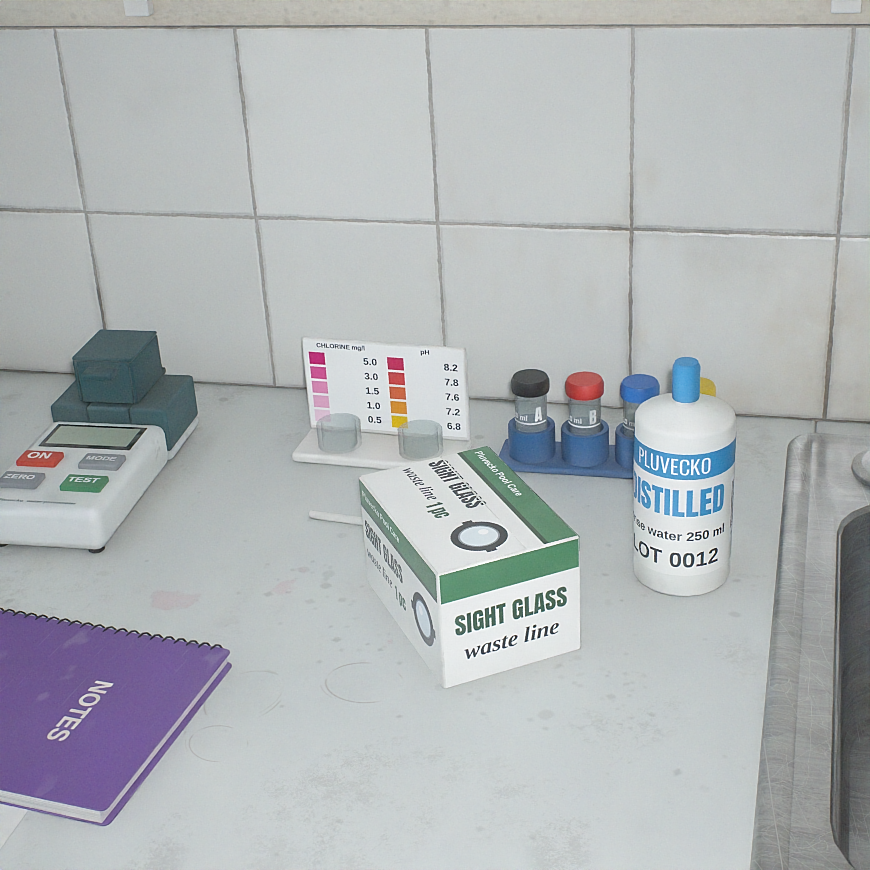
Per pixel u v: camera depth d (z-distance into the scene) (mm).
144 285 1236
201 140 1162
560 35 1055
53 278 1255
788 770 780
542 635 875
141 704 848
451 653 854
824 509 1018
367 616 936
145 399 1130
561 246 1128
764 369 1133
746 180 1070
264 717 850
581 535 1010
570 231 1121
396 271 1172
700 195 1083
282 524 1045
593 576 963
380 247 1166
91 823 776
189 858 750
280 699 864
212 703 864
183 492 1095
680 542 915
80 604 967
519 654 875
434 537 863
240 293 1217
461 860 738
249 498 1081
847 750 1053
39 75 1172
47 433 1110
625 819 758
